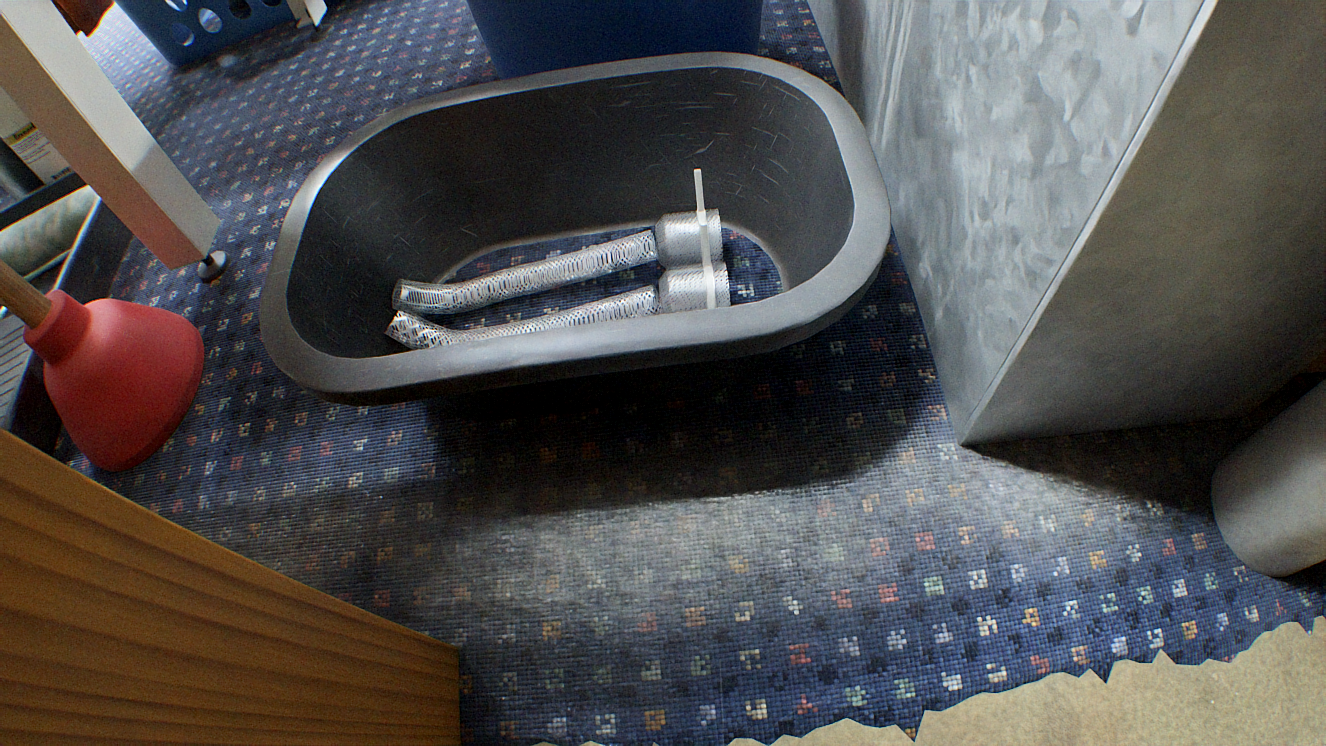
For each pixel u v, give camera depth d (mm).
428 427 377
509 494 360
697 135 381
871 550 344
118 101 298
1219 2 116
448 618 334
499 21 381
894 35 349
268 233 452
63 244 442
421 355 271
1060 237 223
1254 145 160
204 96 556
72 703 98
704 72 346
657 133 377
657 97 357
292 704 182
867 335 394
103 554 114
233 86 556
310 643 198
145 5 494
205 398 393
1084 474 357
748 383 383
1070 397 321
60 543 102
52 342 298
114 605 116
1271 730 299
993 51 239
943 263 348
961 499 353
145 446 368
